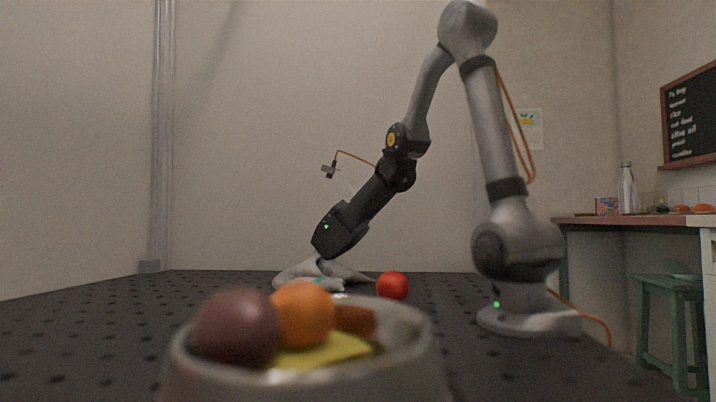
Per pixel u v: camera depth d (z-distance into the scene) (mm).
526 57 2377
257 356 212
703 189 1629
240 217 970
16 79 642
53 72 710
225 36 1005
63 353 360
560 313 399
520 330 392
